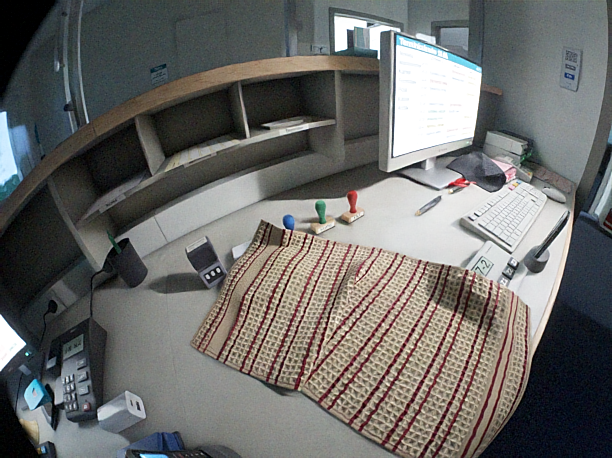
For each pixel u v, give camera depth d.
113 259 0.262
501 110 0.966
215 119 0.432
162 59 0.897
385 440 0.174
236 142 0.351
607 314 0.892
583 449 0.342
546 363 0.785
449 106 0.566
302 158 0.611
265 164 0.574
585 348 0.772
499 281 0.310
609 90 0.412
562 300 1.073
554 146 0.815
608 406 0.442
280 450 0.160
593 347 0.757
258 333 0.278
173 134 0.373
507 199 0.540
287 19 0.343
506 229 0.436
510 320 0.269
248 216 0.529
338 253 0.411
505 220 0.462
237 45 1.277
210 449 0.128
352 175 0.706
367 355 0.260
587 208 2.101
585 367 0.685
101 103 0.667
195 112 0.386
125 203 0.346
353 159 0.735
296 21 0.361
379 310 0.314
